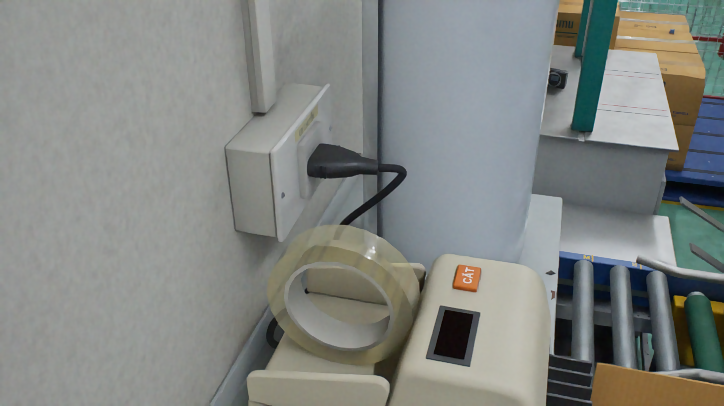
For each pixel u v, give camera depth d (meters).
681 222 3.160
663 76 3.058
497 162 0.562
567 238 2.155
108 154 0.336
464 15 0.491
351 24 0.714
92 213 0.330
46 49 0.285
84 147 0.317
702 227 3.125
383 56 0.539
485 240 0.602
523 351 0.406
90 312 0.340
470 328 0.418
